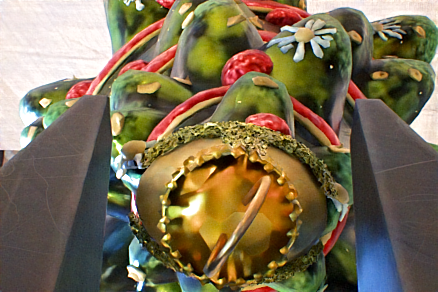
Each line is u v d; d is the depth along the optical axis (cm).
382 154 8.5
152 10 17.8
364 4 45.8
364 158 8.8
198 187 6.9
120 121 11.0
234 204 6.9
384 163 8.4
